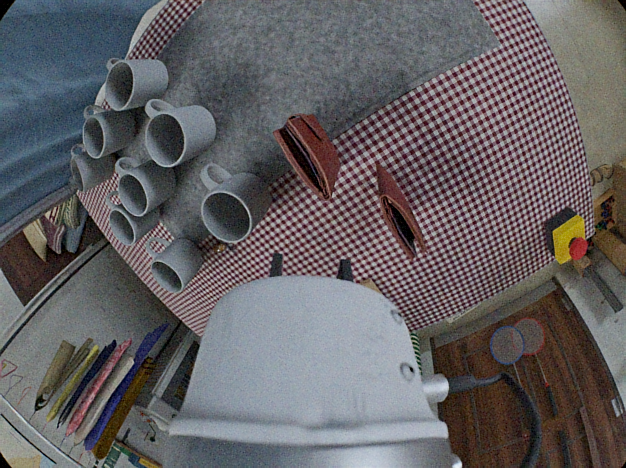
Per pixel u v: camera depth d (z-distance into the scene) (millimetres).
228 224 381
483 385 74
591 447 318
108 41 243
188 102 346
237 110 345
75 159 325
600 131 686
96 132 330
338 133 341
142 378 1182
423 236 401
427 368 1407
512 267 395
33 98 185
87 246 1342
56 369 691
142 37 289
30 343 757
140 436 1085
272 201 417
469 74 263
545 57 207
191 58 306
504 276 408
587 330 761
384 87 297
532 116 263
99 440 677
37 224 811
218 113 350
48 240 995
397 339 71
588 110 668
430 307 474
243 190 327
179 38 288
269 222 438
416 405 53
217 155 387
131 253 560
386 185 279
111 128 306
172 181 394
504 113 276
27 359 688
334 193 392
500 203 345
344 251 442
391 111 316
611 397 405
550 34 558
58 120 284
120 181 337
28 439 389
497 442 733
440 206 370
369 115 325
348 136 345
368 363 59
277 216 430
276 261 107
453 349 1388
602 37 392
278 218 431
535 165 299
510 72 242
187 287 572
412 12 233
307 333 63
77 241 1174
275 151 370
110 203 377
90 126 307
